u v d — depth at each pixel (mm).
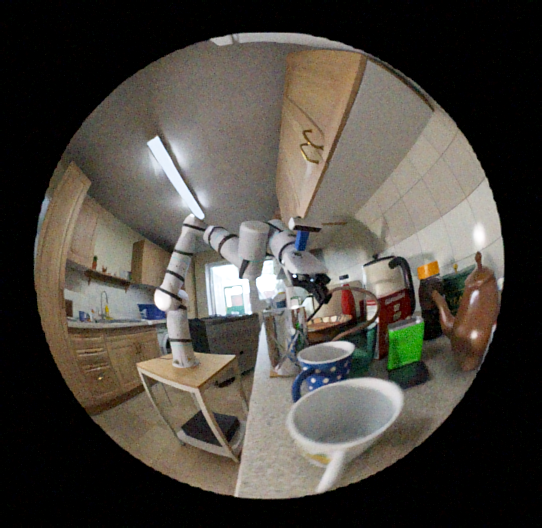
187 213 2024
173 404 882
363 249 772
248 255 541
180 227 2349
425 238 332
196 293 3387
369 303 259
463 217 126
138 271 1846
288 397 181
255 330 2287
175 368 562
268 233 532
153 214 1779
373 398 70
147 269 1998
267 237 536
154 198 1480
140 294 2034
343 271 1047
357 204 677
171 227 2270
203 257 3581
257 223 537
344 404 85
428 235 314
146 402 709
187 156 1081
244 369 1858
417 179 288
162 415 399
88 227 720
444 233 233
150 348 1382
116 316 1318
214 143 1029
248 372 1985
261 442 79
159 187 1341
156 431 337
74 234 490
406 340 147
